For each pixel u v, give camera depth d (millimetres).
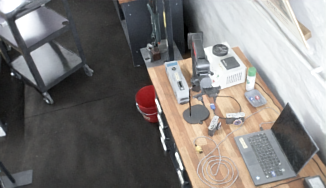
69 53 3779
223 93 2283
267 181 1803
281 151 1920
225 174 1870
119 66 3858
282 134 1920
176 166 2564
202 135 2062
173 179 2827
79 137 3212
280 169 1842
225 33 3022
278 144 1946
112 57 3978
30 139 3246
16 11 2850
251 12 2252
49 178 2935
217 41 3260
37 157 3096
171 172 2873
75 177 2920
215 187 1817
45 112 3470
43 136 3258
